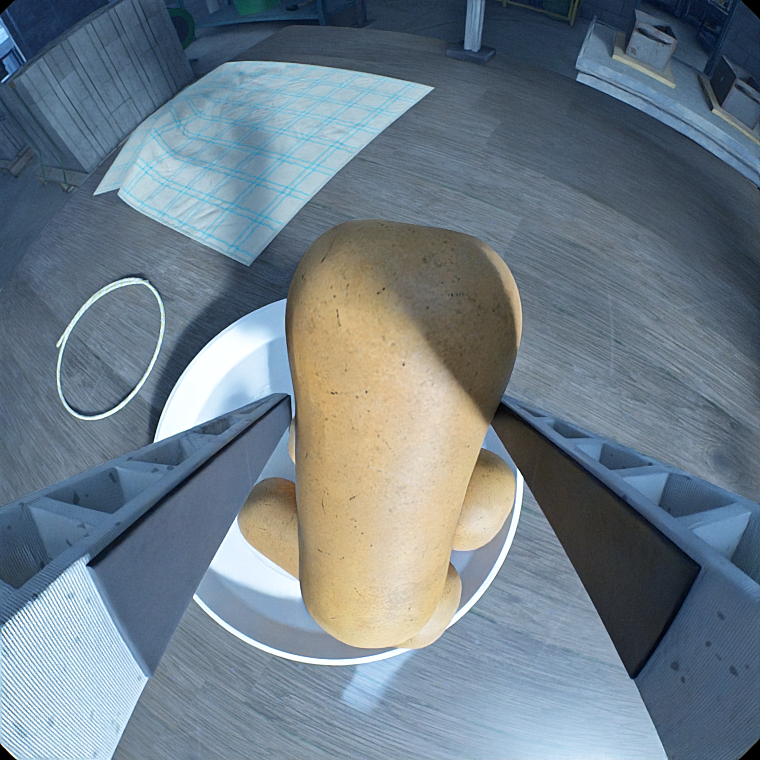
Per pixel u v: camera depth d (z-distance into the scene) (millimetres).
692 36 2645
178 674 196
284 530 181
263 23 2303
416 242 69
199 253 312
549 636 195
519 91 381
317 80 406
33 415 272
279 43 479
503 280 74
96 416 263
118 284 307
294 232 311
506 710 179
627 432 236
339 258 71
